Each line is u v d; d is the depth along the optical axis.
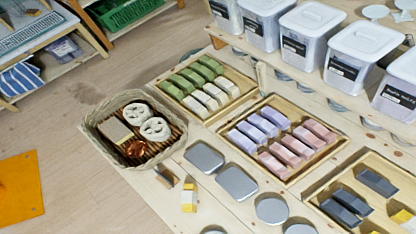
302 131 0.848
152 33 2.438
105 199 1.750
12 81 1.997
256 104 0.997
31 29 2.008
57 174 1.904
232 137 0.889
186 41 2.312
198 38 2.304
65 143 2.021
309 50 0.780
